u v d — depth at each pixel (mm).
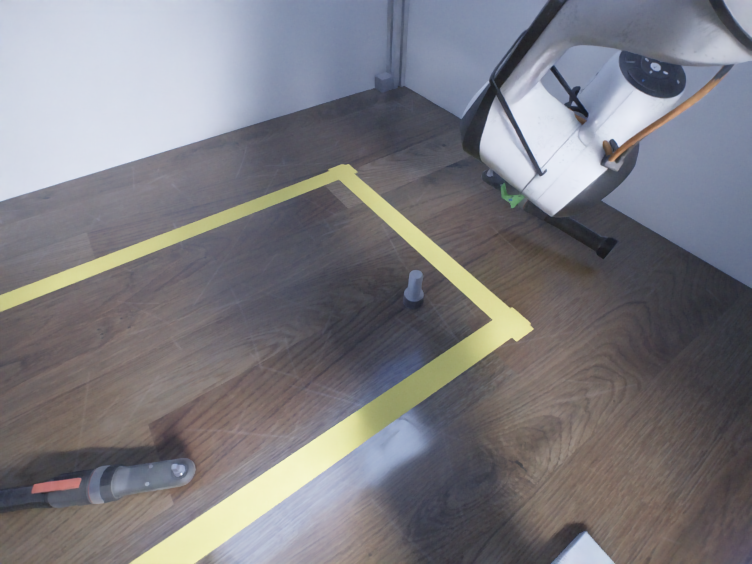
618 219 750
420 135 952
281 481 451
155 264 673
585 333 582
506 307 613
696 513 430
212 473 457
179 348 566
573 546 398
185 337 578
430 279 651
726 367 546
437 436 484
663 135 647
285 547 410
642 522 425
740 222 612
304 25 907
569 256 686
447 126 980
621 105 378
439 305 616
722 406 509
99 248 699
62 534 418
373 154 897
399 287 640
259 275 657
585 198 406
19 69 683
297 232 726
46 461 465
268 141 934
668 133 640
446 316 602
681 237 692
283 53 920
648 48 251
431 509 433
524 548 409
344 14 944
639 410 506
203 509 433
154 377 536
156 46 773
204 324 593
